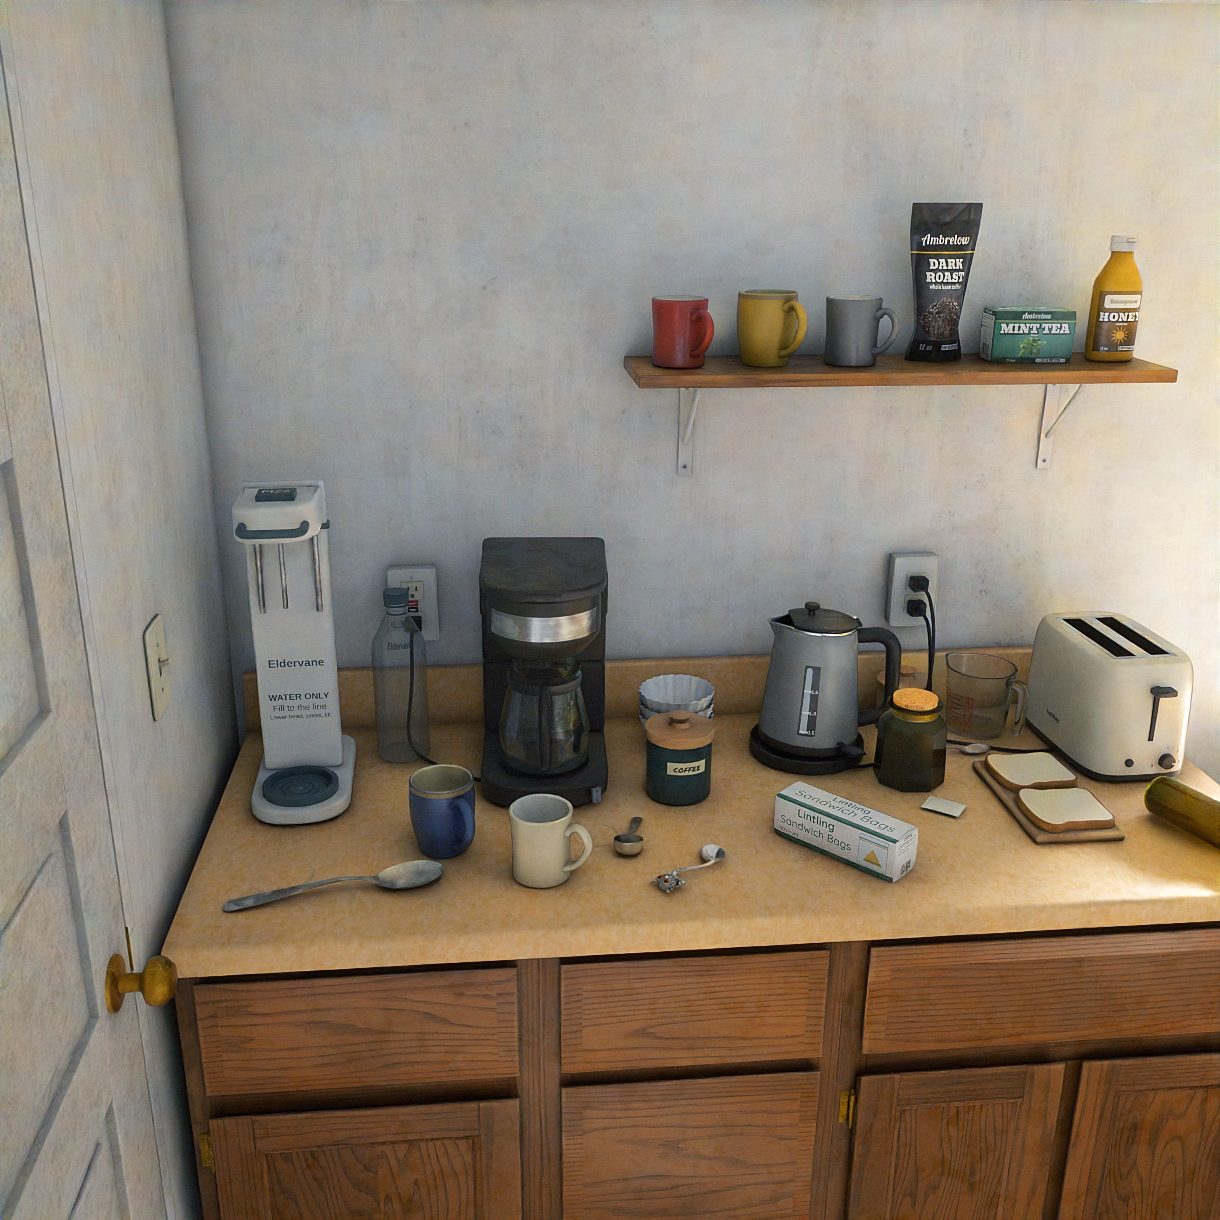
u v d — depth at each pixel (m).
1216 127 1.911
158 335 1.632
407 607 2.002
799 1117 1.677
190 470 1.790
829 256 1.917
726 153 1.852
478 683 2.071
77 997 1.262
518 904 1.582
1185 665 1.863
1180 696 1.866
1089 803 1.787
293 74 1.758
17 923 1.109
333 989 1.541
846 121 1.854
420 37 1.759
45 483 1.197
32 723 1.174
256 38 1.739
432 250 1.856
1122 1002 1.667
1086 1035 1.685
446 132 1.804
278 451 1.931
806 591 2.098
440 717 2.084
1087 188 1.922
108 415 1.402
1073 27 1.842
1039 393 2.024
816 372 1.792
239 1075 1.565
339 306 1.869
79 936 1.284
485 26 1.763
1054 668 1.989
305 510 1.638
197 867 1.661
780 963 1.595
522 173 1.833
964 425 2.029
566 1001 1.583
